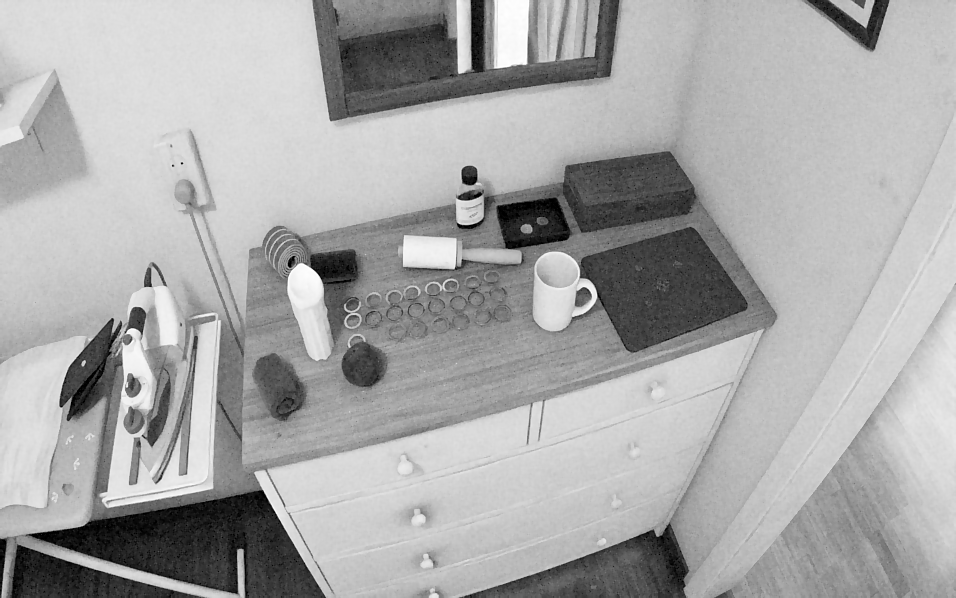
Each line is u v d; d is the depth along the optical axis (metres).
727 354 1.060
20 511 0.754
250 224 1.100
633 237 1.144
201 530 1.639
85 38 0.776
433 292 1.049
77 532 1.555
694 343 0.969
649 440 1.183
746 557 1.300
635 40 1.088
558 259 0.981
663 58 1.131
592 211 1.120
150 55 0.836
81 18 0.755
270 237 1.052
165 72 0.862
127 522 1.586
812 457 0.960
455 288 1.056
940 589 1.415
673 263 1.088
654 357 0.954
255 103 0.952
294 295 0.862
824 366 0.896
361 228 1.164
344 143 1.056
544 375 0.930
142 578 1.273
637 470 1.264
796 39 0.838
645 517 1.487
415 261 1.047
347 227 1.166
